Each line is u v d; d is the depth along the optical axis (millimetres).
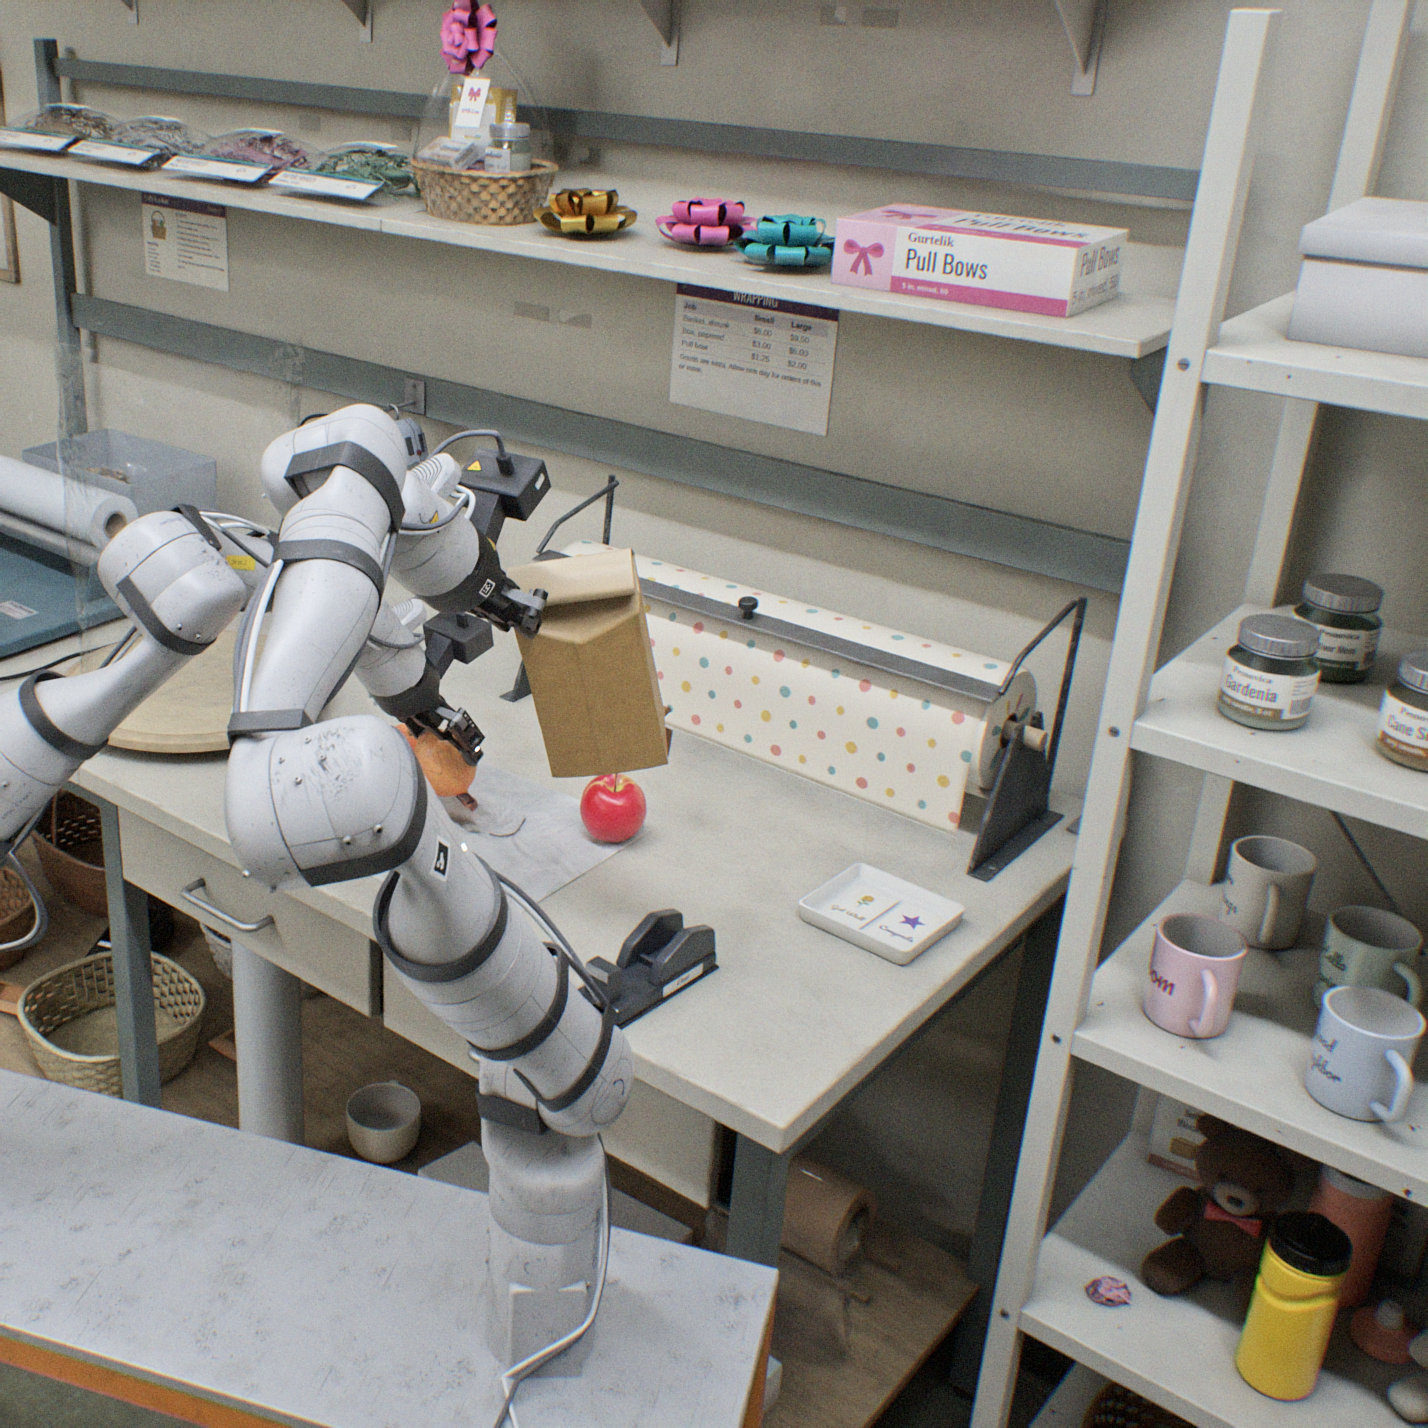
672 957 1617
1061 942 1635
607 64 2200
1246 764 1464
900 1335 2153
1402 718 1427
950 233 1734
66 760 1420
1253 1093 1571
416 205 2307
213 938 2821
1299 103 1673
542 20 2248
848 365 2091
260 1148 1645
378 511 1169
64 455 2977
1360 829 1836
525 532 2536
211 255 2831
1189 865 1917
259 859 974
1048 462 1953
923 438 2051
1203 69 1723
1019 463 1978
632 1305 1462
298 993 2235
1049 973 2025
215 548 1408
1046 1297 1815
